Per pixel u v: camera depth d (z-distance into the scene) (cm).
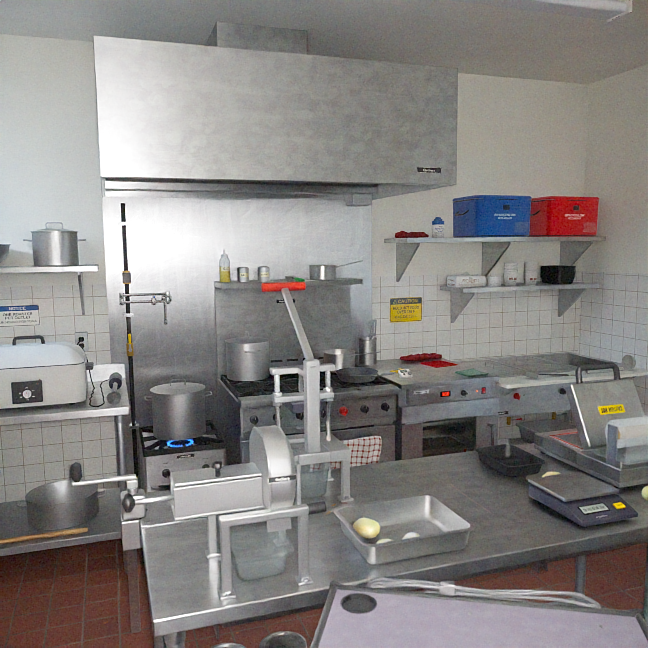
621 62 423.6
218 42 338.6
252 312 410.7
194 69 282.1
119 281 388.4
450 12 329.0
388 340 451.8
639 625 110.7
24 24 339.5
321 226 425.6
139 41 273.6
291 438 211.4
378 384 373.8
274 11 324.8
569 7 303.5
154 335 398.8
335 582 124.9
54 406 326.6
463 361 463.4
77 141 372.5
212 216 401.8
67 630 289.1
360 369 396.3
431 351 464.0
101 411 320.1
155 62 276.6
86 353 387.6
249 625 291.3
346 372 394.3
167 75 278.8
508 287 441.3
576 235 449.1
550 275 467.5
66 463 391.2
